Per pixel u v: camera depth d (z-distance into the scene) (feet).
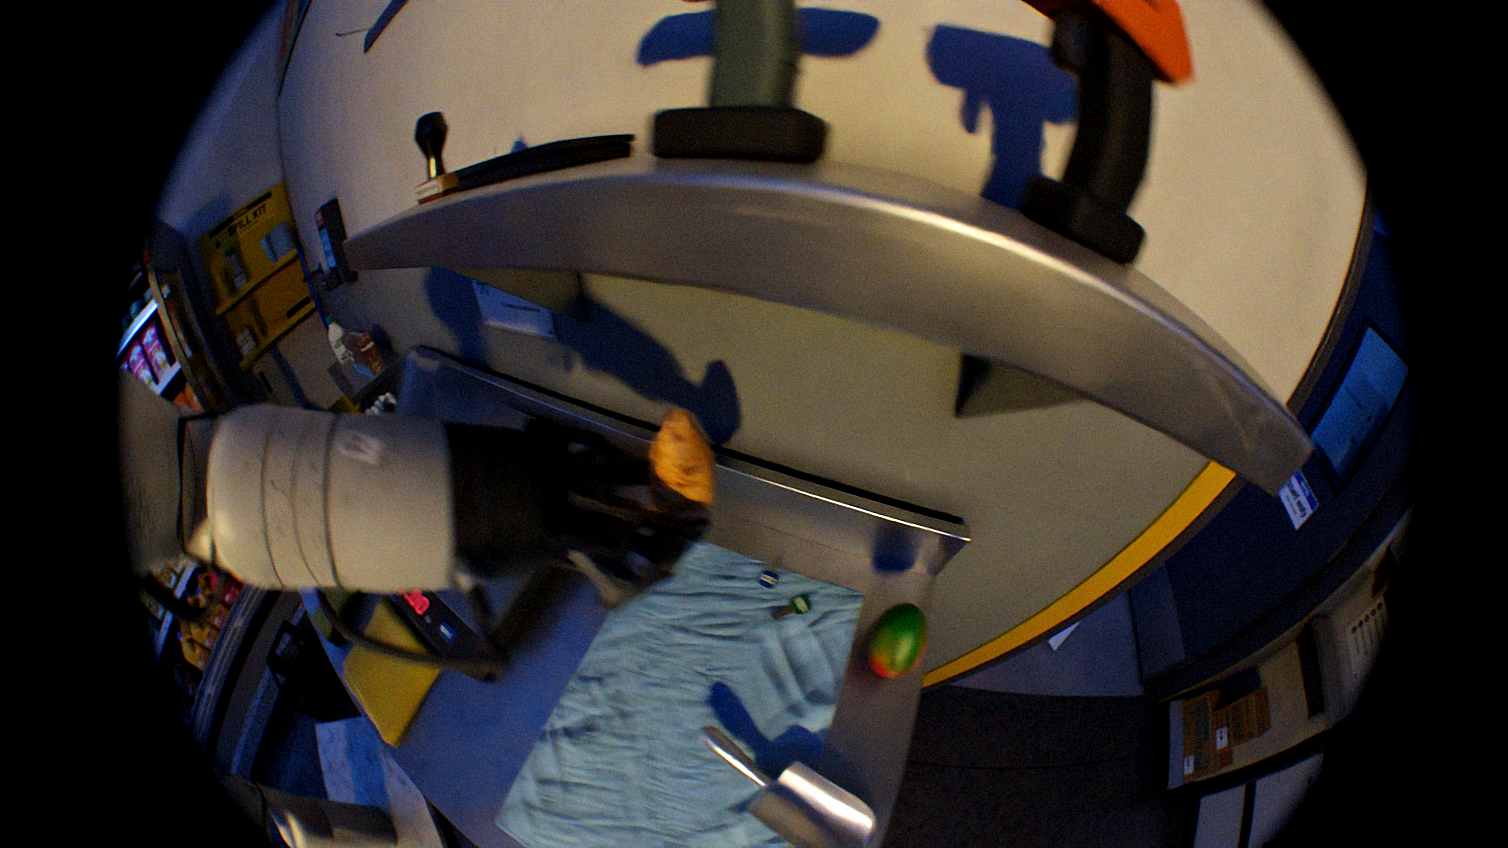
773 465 1.532
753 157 0.406
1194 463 0.759
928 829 2.092
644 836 0.656
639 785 0.795
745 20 0.290
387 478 0.265
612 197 0.253
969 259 0.204
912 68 0.523
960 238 0.197
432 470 0.320
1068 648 3.506
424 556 0.296
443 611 0.960
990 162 0.606
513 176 0.481
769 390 1.282
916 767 2.679
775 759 0.917
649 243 0.274
